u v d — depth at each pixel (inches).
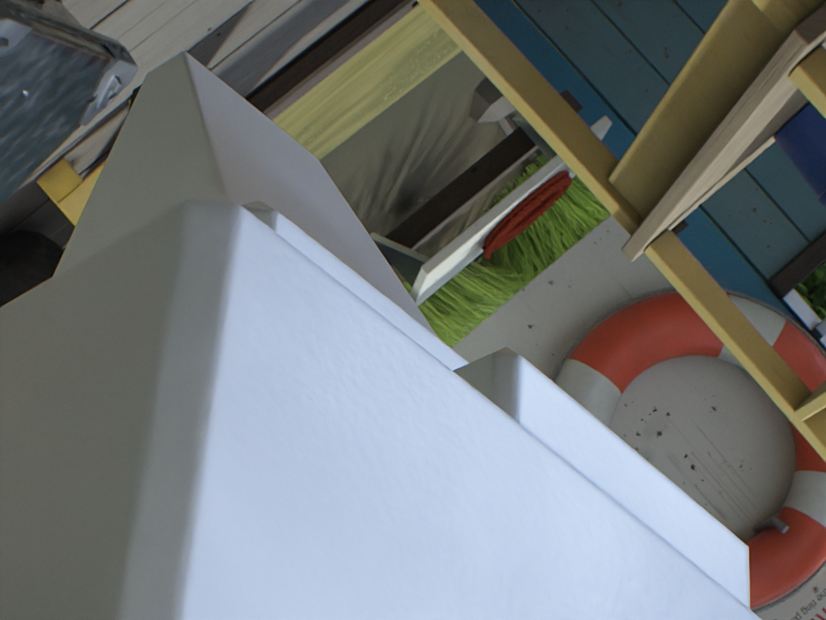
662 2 149.15
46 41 67.59
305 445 2.90
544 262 334.31
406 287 306.09
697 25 149.32
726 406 145.99
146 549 2.65
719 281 147.28
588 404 140.88
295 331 2.96
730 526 145.23
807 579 143.01
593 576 3.40
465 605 3.09
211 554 2.68
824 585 145.29
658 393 145.75
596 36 148.55
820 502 141.52
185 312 2.84
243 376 2.84
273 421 2.86
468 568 3.13
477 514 3.19
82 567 2.70
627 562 3.50
